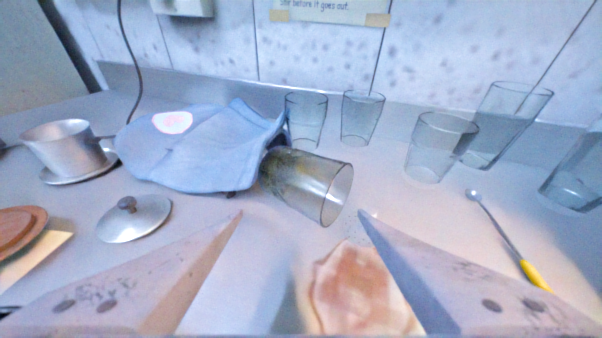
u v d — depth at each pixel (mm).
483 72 338
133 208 235
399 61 367
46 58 533
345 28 365
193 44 477
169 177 285
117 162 335
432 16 321
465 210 279
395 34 348
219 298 182
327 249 224
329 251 222
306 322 170
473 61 335
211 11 416
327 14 361
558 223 267
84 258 206
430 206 282
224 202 274
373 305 181
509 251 231
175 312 72
